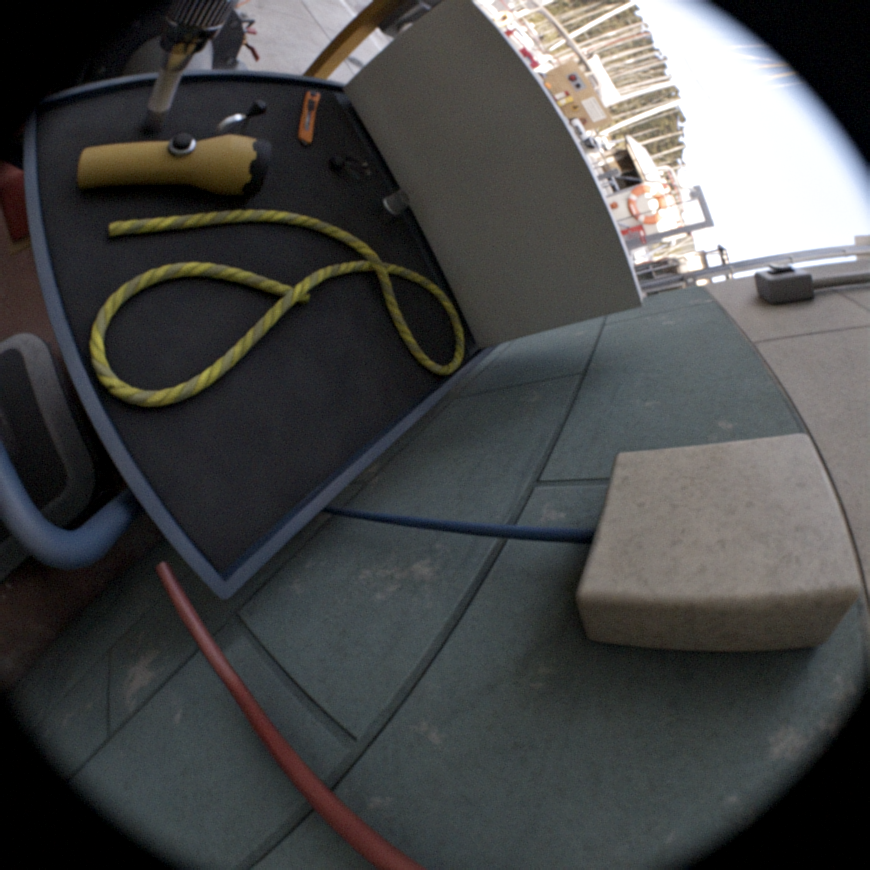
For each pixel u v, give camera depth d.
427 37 0.235
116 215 0.158
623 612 0.102
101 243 0.153
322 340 0.315
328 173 0.328
